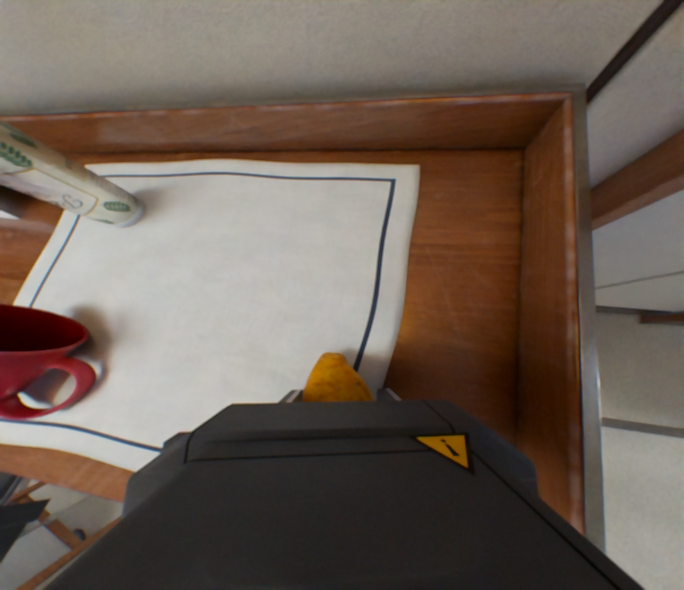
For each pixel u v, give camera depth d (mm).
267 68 160
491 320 159
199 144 220
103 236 221
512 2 117
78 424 177
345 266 181
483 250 171
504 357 152
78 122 208
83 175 173
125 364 185
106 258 214
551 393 117
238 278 191
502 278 164
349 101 165
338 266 182
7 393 161
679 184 175
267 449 54
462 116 164
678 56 131
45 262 222
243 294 187
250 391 167
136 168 237
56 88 193
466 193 184
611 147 192
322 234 191
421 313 166
